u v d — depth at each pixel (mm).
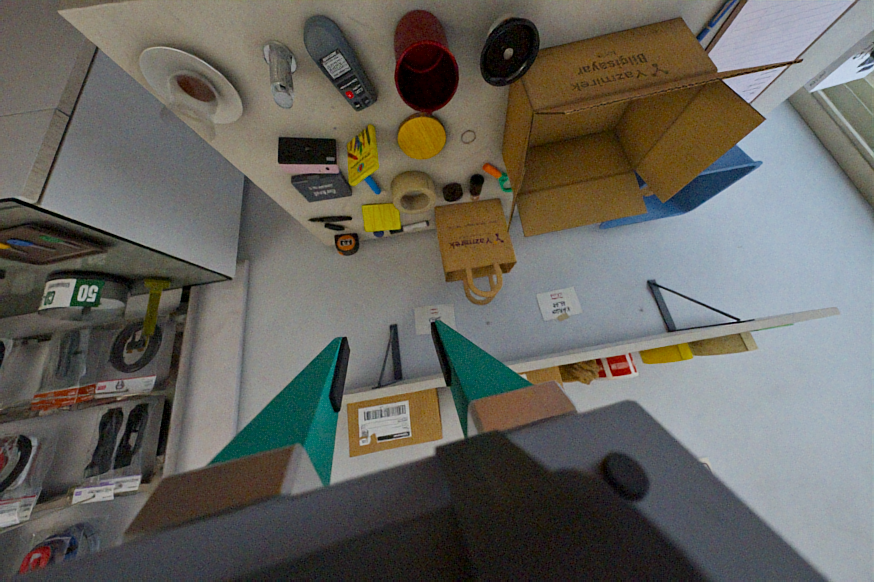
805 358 727
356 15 324
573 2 349
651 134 477
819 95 940
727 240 843
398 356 755
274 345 779
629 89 357
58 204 443
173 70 342
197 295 806
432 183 626
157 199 605
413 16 321
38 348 775
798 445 665
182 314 764
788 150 944
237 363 748
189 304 776
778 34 434
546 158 569
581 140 573
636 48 377
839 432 671
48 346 776
